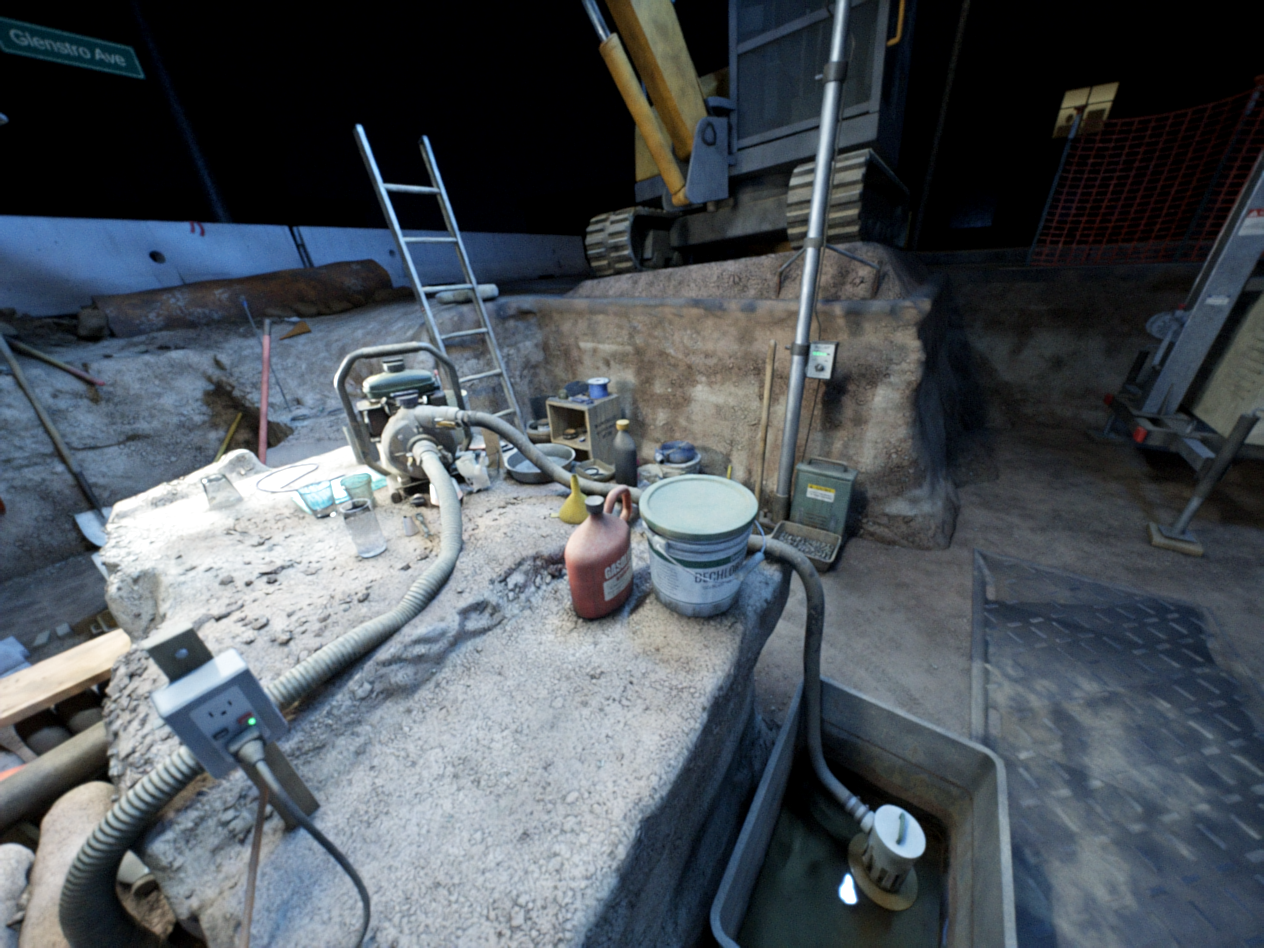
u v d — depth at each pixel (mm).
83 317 3184
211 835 589
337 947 519
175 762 577
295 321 3956
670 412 3177
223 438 3409
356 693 732
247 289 3944
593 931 547
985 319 4331
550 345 3635
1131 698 1638
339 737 711
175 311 3596
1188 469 3205
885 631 1986
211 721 477
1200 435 2564
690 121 2809
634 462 1294
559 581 1082
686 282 2885
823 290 2417
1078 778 1405
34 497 2707
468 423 1255
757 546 1124
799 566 1088
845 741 1360
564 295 3554
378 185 2600
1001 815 992
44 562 2760
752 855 1067
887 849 1084
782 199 3160
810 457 2496
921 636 1952
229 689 484
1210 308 2572
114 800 611
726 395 2889
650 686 819
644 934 855
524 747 726
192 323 3674
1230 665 1742
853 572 2361
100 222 3896
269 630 789
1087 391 3938
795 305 2446
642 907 833
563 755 711
